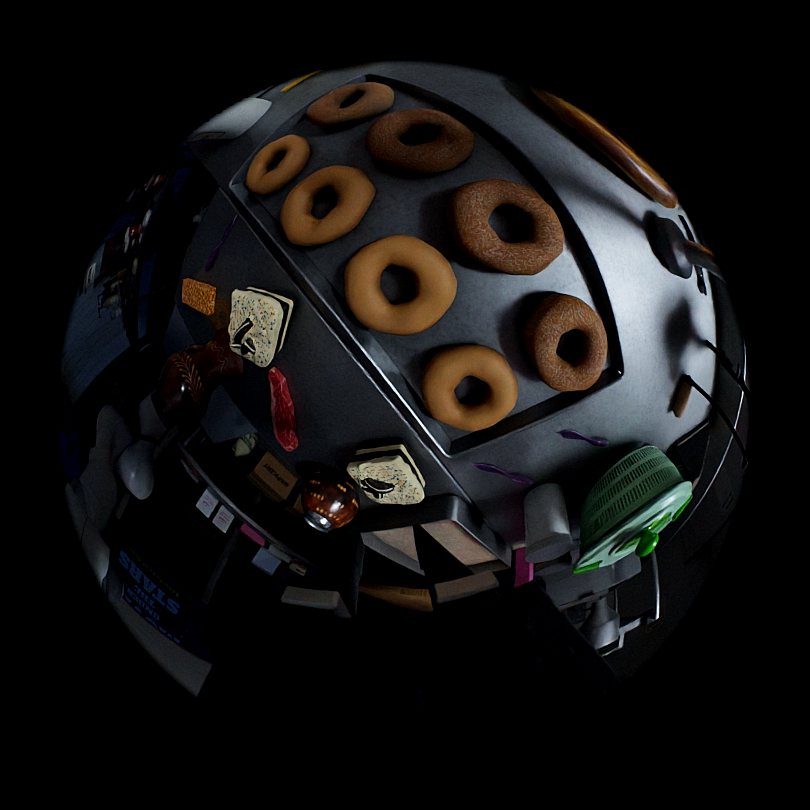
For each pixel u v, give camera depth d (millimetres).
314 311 205
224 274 184
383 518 366
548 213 82
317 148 80
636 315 113
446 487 314
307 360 241
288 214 119
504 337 179
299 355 239
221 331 230
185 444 955
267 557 1436
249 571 6440
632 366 145
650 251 57
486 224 106
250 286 180
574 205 79
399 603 935
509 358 188
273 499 1712
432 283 146
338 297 186
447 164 81
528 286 146
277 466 1691
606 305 117
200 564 3278
